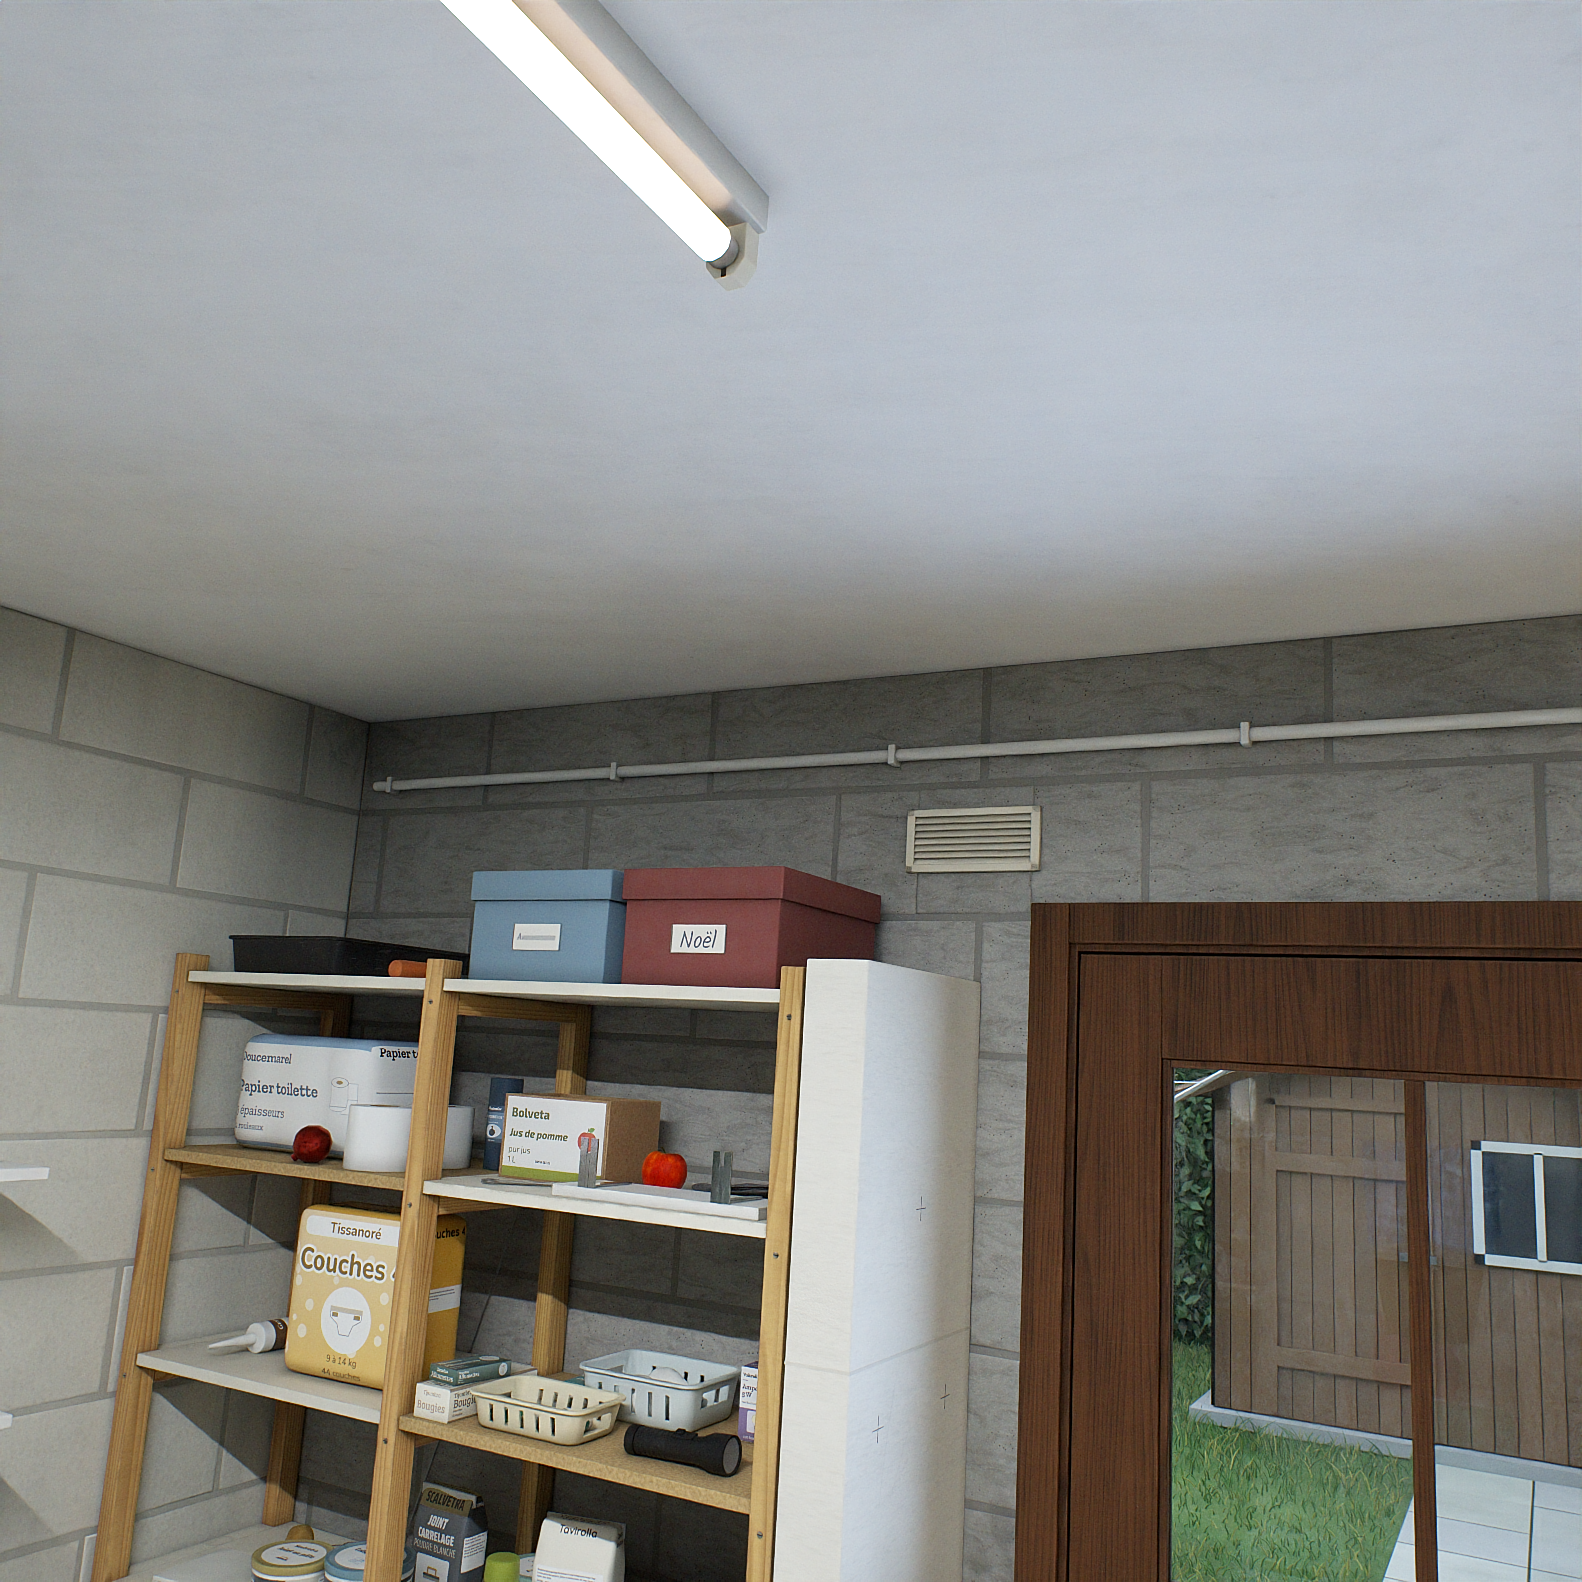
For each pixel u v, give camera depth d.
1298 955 1.898
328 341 1.270
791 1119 1.768
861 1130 1.711
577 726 2.564
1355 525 1.553
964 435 1.386
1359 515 1.525
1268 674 1.971
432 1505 2.228
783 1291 1.729
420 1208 2.038
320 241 1.110
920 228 1.046
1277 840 1.923
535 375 1.312
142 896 2.355
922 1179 1.869
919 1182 1.860
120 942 2.315
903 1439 1.785
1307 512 1.525
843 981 1.758
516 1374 2.090
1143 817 2.021
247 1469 2.498
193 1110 2.428
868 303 1.154
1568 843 1.749
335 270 1.151
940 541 1.671
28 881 2.180
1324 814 1.899
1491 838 1.794
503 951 2.099
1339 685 1.921
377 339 1.261
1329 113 0.898
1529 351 1.170
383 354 1.289
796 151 0.966
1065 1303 1.941
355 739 2.792
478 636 2.177
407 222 1.077
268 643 2.286
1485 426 1.306
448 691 2.536
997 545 1.673
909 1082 1.843
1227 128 0.917
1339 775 1.899
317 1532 2.476
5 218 1.103
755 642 2.125
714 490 1.558
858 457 1.451
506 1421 1.971
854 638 2.076
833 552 1.728
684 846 2.399
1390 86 0.870
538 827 2.565
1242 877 1.936
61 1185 2.208
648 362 1.275
